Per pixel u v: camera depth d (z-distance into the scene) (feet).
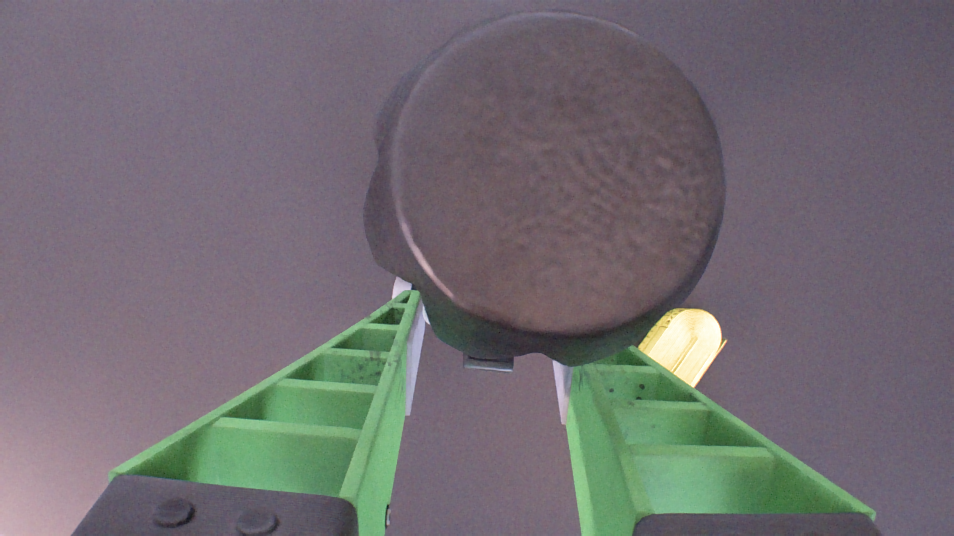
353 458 0.278
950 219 1.133
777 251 1.115
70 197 1.061
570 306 0.234
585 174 0.235
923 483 1.119
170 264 1.067
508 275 0.233
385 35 1.092
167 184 1.070
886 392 1.119
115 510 0.229
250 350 1.070
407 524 1.075
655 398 0.398
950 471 1.123
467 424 1.084
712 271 1.108
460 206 0.233
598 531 0.315
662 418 0.348
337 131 1.085
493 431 1.085
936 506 1.120
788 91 1.123
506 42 0.236
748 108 1.118
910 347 1.123
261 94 1.080
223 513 0.234
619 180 0.236
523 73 0.235
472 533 1.080
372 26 1.091
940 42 1.141
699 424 0.349
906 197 1.129
